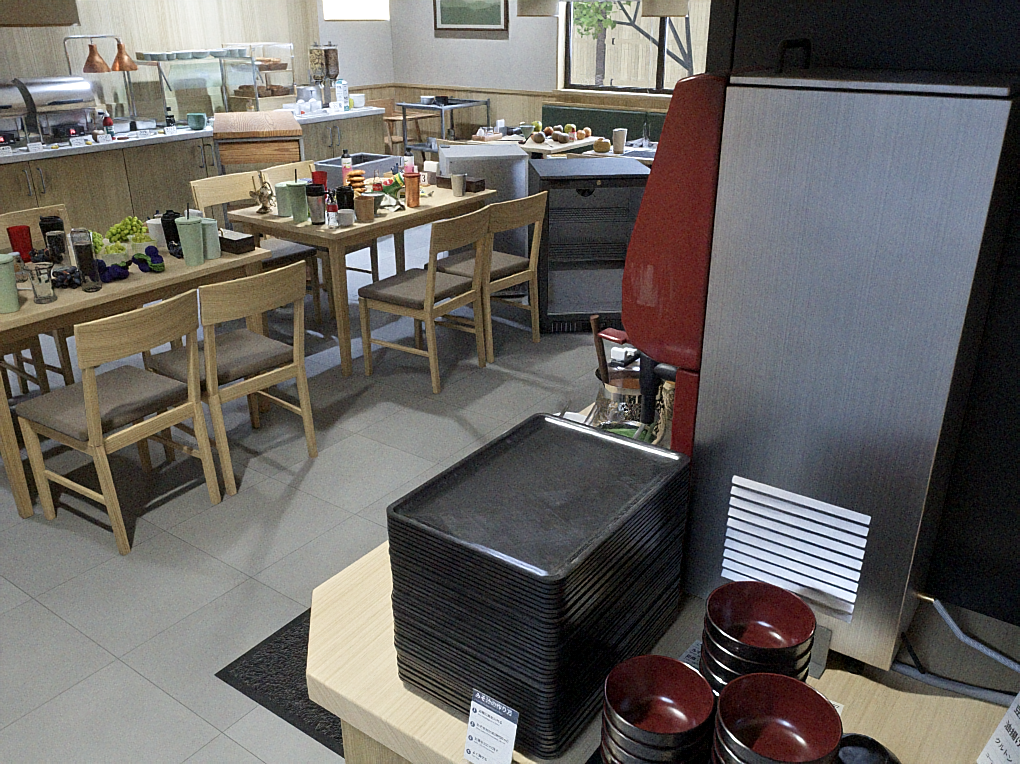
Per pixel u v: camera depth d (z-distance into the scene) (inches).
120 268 122.68
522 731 38.23
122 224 143.55
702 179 39.53
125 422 109.06
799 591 43.36
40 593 103.13
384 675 43.67
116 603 101.35
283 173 196.13
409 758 40.74
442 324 169.59
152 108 249.15
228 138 195.02
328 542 112.84
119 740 82.35
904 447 38.06
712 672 35.53
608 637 39.89
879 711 41.36
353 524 116.77
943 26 38.99
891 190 34.97
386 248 251.31
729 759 30.89
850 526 40.65
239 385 121.57
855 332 37.69
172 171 229.65
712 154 38.87
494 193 184.14
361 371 166.06
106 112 215.21
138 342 103.33
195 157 234.26
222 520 117.76
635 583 40.88
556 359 171.50
